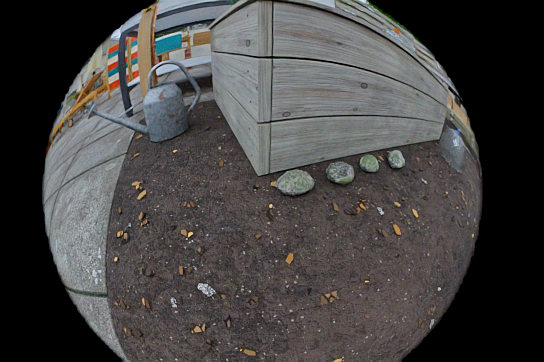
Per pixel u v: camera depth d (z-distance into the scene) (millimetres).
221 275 339
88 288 248
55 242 289
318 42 305
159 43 1774
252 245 388
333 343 233
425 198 467
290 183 458
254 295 313
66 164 667
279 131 451
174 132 690
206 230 411
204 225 420
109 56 1386
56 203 431
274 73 341
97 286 265
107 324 198
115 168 580
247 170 552
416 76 430
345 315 272
